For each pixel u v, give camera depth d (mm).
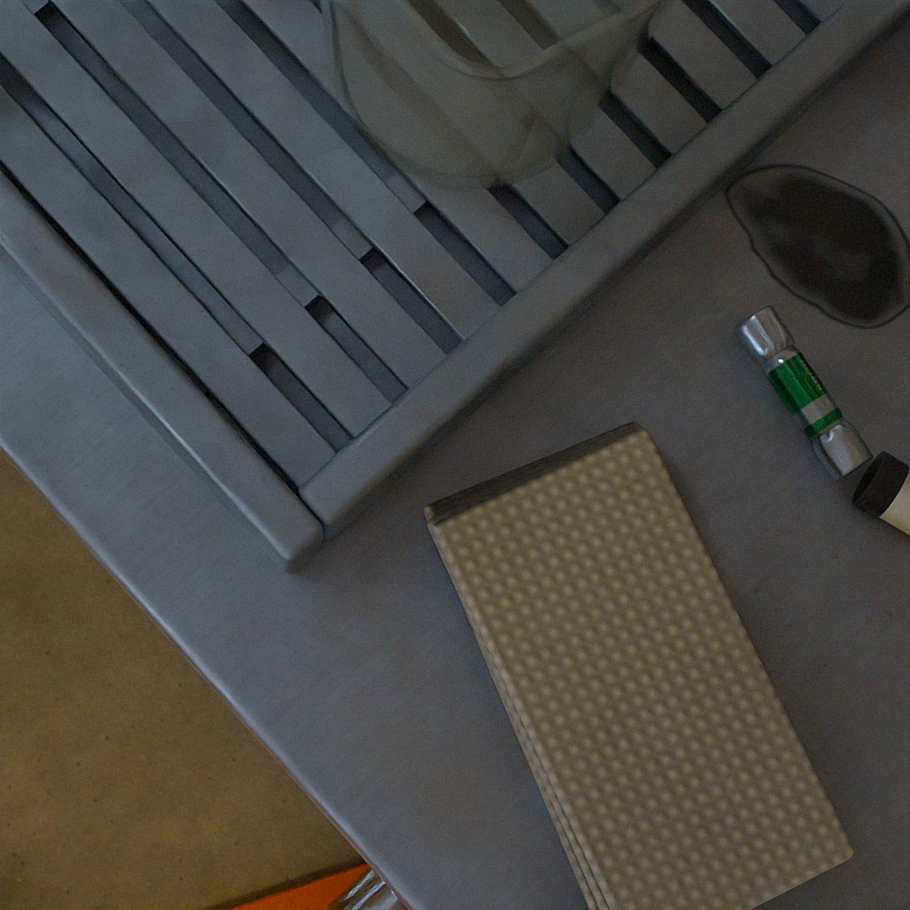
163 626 512
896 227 552
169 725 1391
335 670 512
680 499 511
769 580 527
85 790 1377
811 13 551
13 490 1416
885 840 515
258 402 513
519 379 533
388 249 524
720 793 496
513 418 530
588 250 510
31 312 525
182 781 1384
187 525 516
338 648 513
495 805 508
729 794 496
